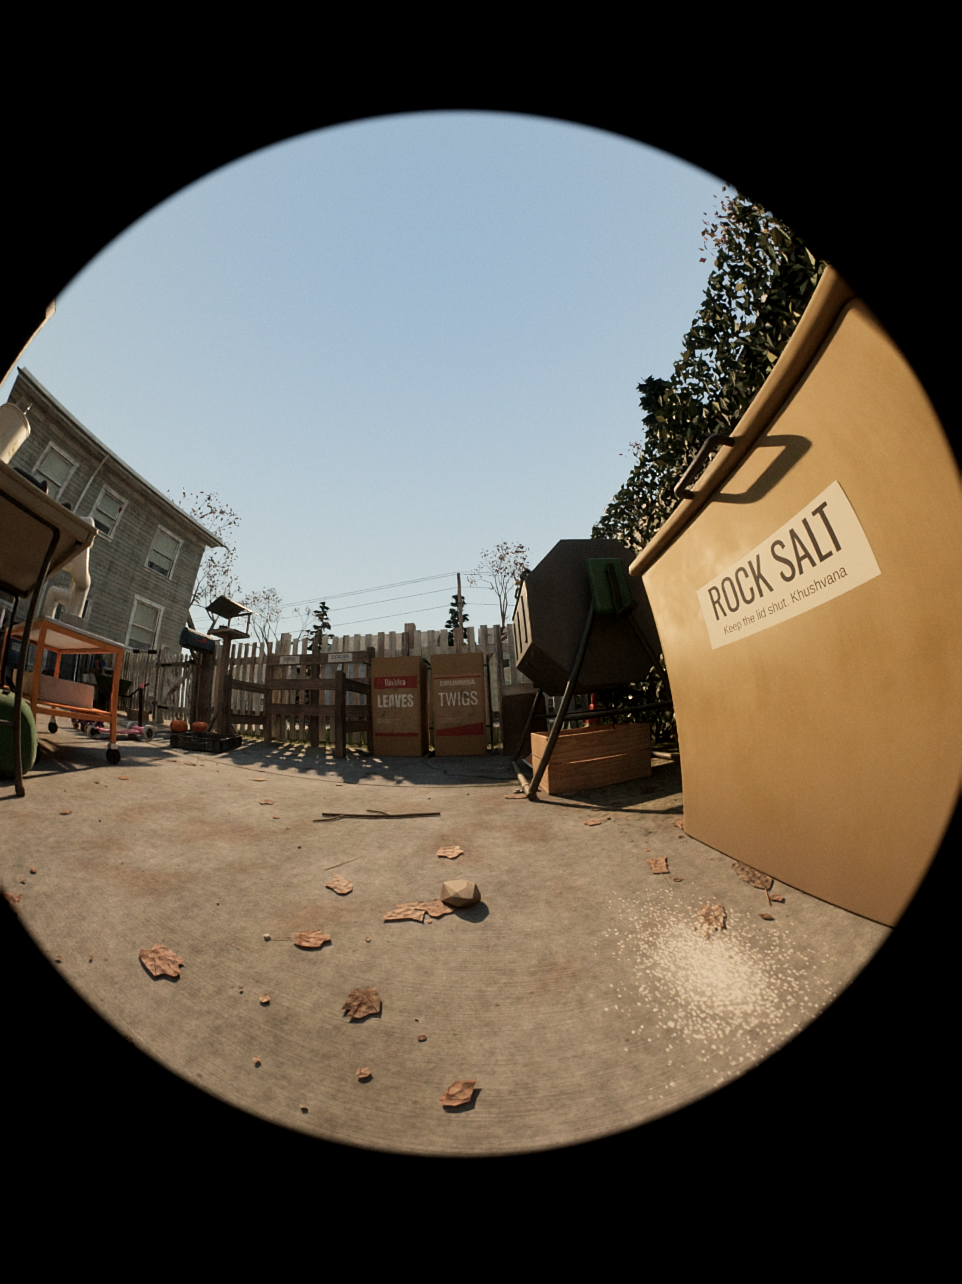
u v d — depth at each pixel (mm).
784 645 227
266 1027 68
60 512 267
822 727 161
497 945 231
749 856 228
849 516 110
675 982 105
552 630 1063
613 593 940
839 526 126
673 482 1082
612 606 957
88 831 205
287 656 2792
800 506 171
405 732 2157
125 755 823
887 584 80
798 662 204
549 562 1134
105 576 4075
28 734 212
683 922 185
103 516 3802
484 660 2758
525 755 1884
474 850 527
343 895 334
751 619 283
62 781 295
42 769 268
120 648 770
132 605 5012
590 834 532
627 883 313
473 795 986
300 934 218
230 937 170
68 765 406
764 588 253
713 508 321
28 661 1848
